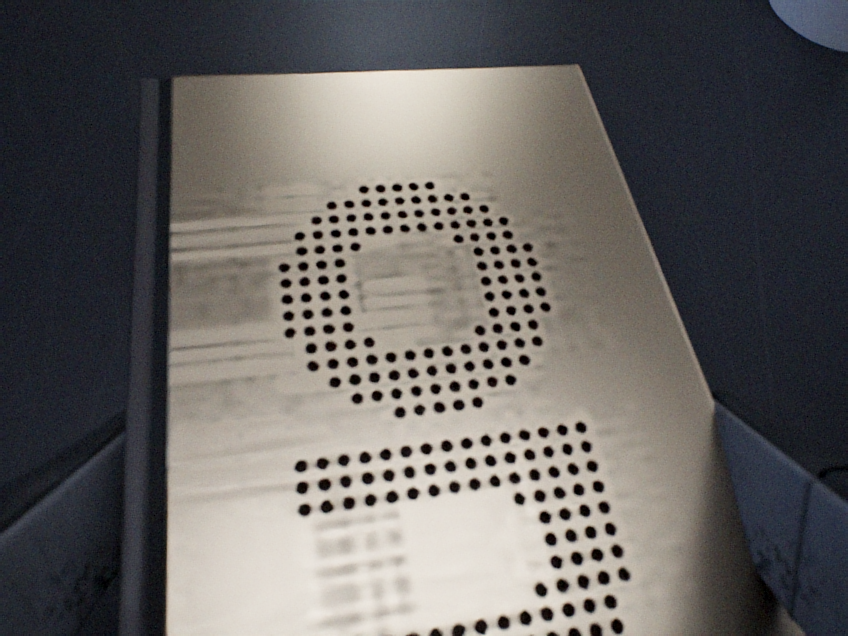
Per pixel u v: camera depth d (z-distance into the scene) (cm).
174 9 16.5
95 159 14.0
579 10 18.5
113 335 12.1
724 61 18.1
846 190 16.3
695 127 16.7
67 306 12.3
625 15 18.6
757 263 14.8
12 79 14.8
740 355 13.5
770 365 13.5
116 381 11.7
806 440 7.7
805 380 13.4
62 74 15.0
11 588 6.3
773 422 8.3
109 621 9.9
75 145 14.1
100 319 12.2
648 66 17.7
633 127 16.4
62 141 14.1
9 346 11.8
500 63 17.0
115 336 12.1
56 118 14.4
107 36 15.8
